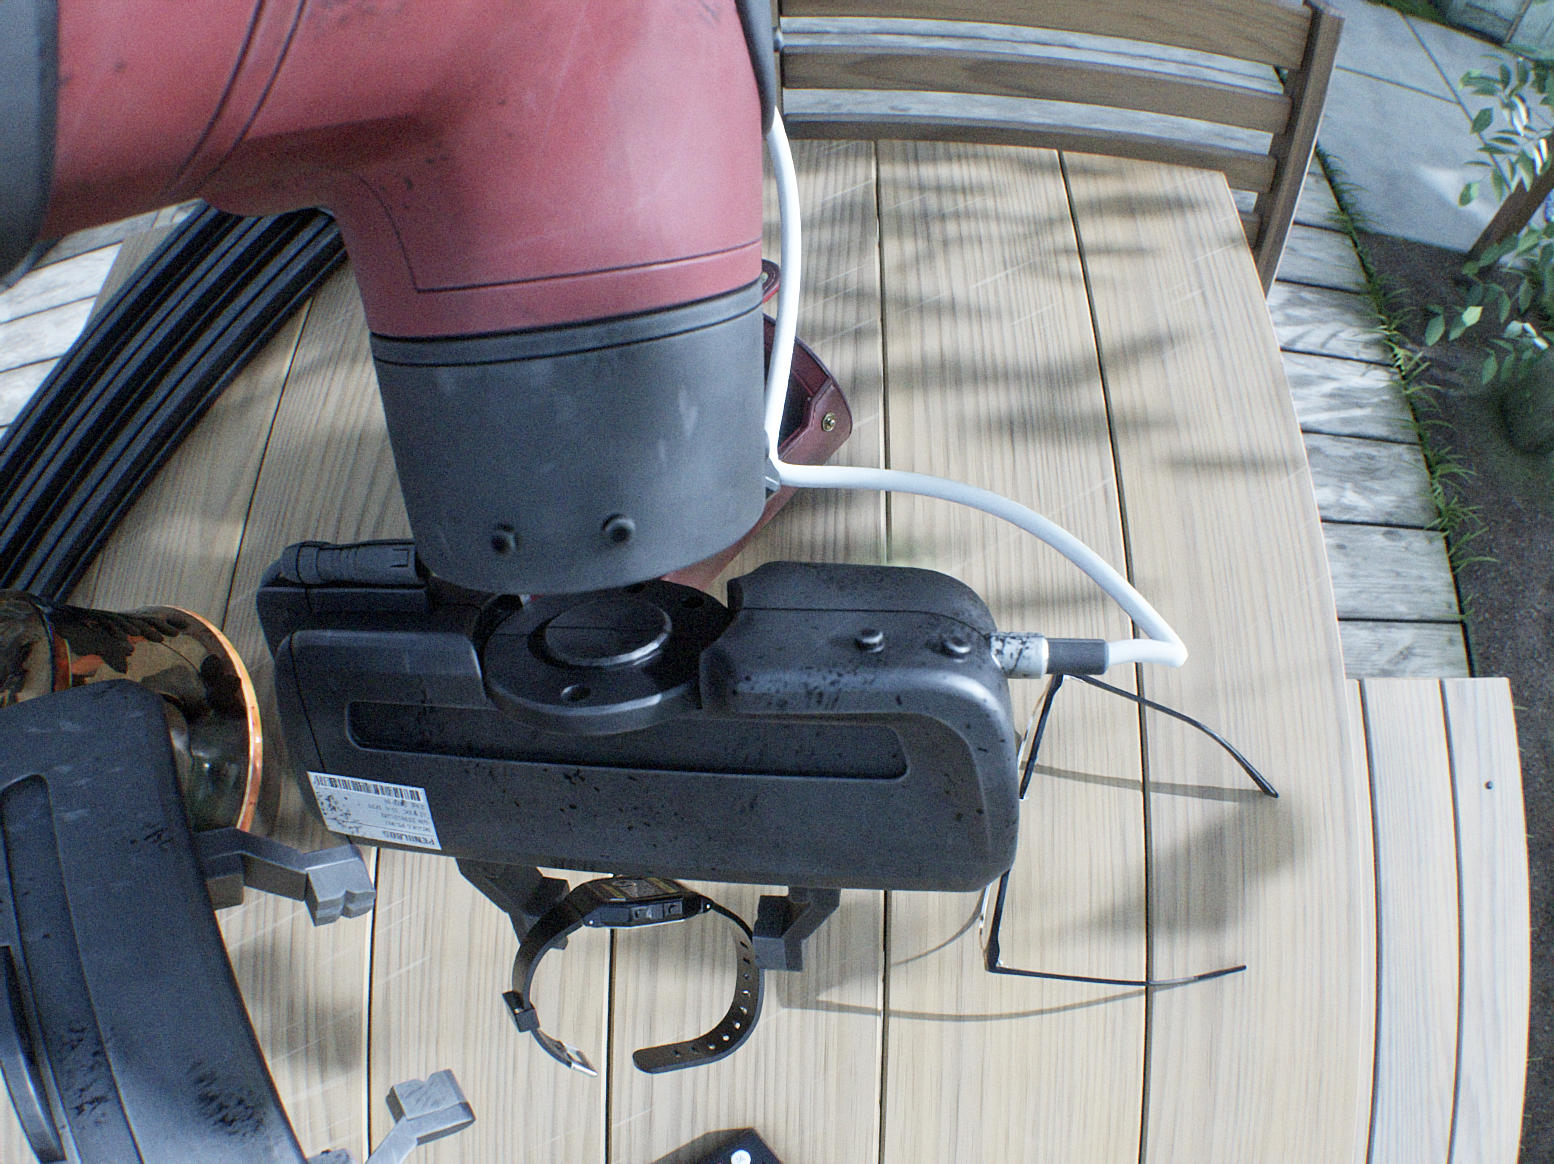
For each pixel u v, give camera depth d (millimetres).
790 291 251
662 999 423
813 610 218
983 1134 396
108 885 176
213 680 364
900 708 197
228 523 514
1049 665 214
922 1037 413
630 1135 401
